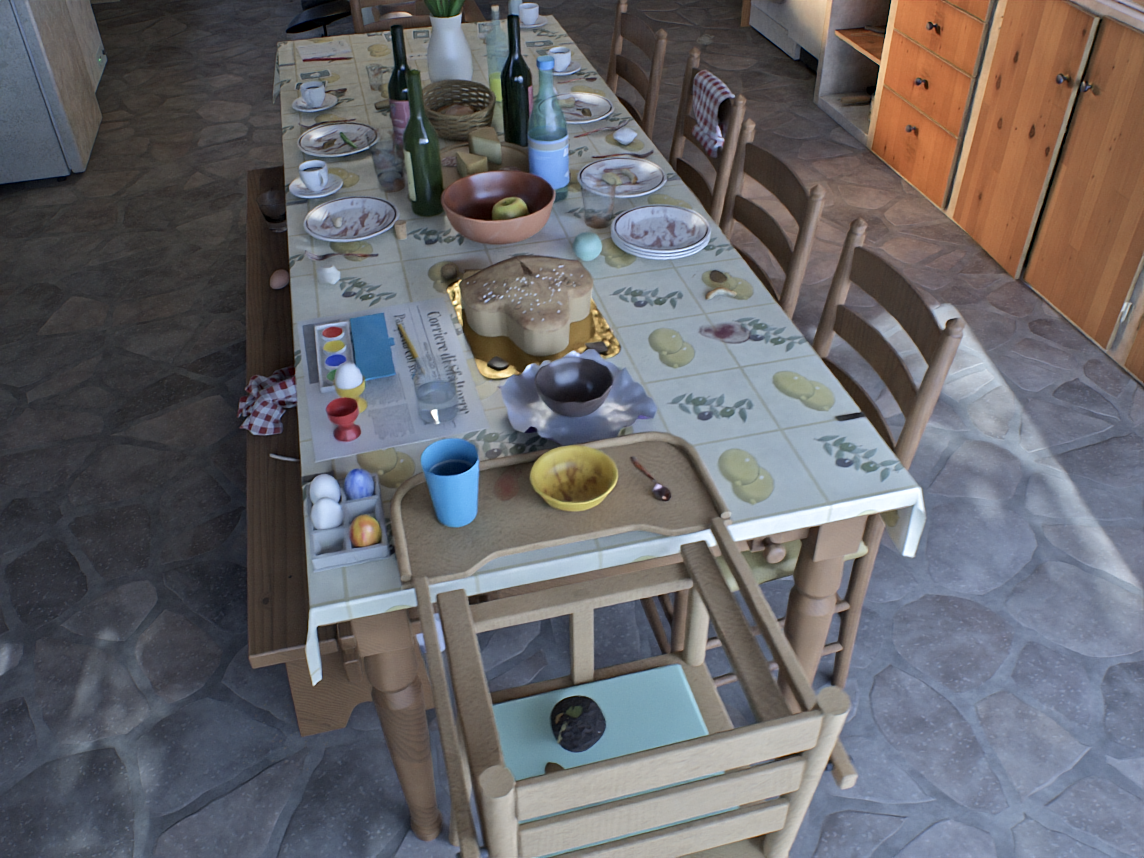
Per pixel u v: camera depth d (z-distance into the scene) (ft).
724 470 4.752
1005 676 6.771
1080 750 6.305
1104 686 6.681
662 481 4.557
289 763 6.330
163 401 9.319
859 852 5.813
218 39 17.587
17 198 12.756
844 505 4.572
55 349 10.027
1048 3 9.458
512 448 4.902
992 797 6.066
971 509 8.038
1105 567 7.522
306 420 5.097
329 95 8.491
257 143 13.954
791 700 5.939
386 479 4.738
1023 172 10.244
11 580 7.580
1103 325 9.572
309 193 7.058
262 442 6.538
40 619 7.276
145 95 15.517
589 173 7.219
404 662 4.790
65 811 6.075
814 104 14.764
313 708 6.317
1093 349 9.762
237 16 18.631
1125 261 9.140
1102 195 9.280
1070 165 9.629
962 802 6.046
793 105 14.741
